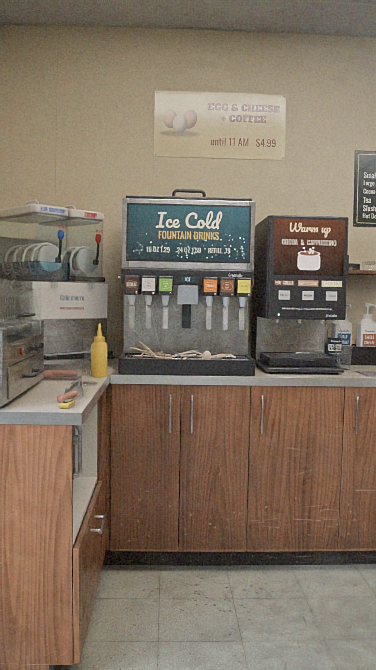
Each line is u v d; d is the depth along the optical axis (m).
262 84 3.163
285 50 3.156
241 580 2.553
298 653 2.017
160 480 2.578
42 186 3.157
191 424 2.522
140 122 3.154
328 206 3.218
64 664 1.773
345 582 2.541
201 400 2.562
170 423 2.520
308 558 2.708
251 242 2.645
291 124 3.182
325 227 2.612
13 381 1.815
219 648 2.043
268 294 2.628
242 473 2.589
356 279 3.249
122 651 2.014
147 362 2.543
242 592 2.447
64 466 1.734
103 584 2.492
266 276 2.676
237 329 2.809
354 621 2.224
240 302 2.658
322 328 2.983
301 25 3.057
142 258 2.628
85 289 2.758
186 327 2.744
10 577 1.750
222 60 3.147
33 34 3.103
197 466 2.580
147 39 3.126
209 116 3.160
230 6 2.870
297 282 2.624
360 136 3.200
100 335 2.467
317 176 3.205
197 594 2.425
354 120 3.193
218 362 2.554
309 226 2.609
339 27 3.065
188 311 2.749
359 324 3.121
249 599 2.390
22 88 3.120
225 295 2.629
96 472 2.396
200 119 3.160
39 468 1.732
